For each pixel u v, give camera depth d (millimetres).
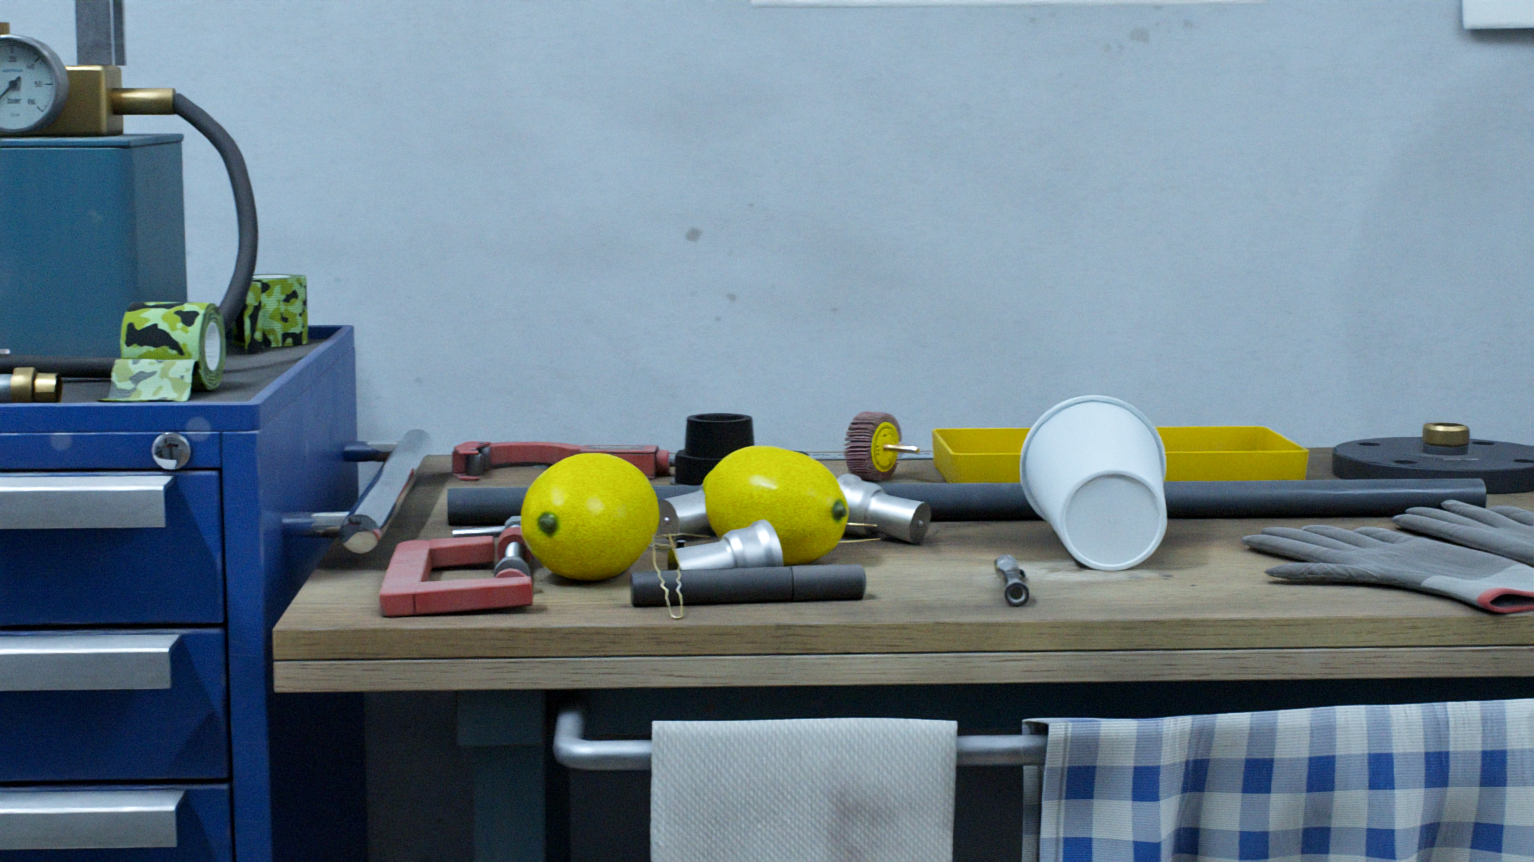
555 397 1987
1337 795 1261
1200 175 1986
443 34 1940
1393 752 1261
